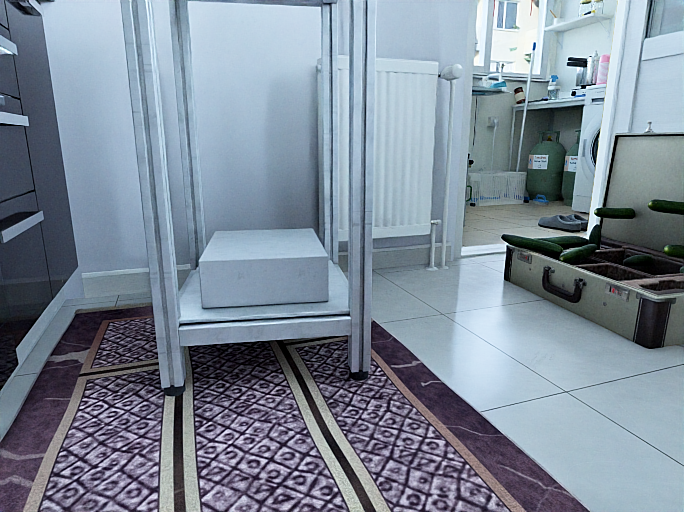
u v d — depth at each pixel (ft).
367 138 2.688
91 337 3.757
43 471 2.224
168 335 2.801
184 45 3.646
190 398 2.859
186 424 2.595
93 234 4.676
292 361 3.343
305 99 5.099
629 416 2.701
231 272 2.989
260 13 4.741
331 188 4.134
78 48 4.274
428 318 4.211
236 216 5.132
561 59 12.858
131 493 2.084
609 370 3.247
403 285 5.186
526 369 3.262
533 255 4.860
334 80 3.894
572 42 12.467
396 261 5.943
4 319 2.295
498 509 1.993
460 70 4.990
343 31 5.072
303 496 2.066
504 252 6.683
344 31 5.076
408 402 2.814
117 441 2.448
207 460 2.301
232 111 4.865
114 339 3.719
